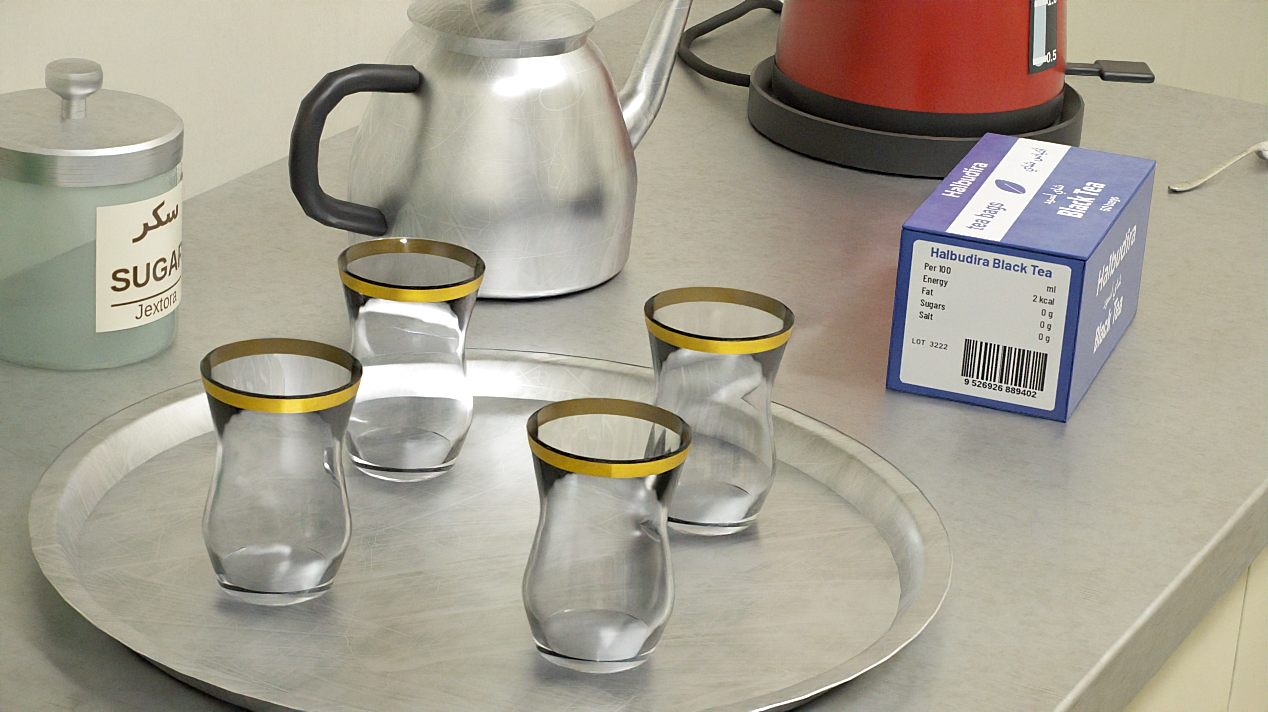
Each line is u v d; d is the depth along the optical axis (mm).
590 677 1104
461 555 1188
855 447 1274
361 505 1224
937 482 1292
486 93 1426
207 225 1520
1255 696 1497
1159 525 1267
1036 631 1170
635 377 1331
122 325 1336
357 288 1217
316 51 1637
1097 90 1836
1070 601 1196
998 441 1337
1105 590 1207
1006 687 1127
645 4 1945
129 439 1245
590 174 1446
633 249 1529
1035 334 1352
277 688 1081
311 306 1429
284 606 1139
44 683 1081
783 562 1201
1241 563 1303
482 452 1279
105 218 1315
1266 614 1479
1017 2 1656
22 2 1409
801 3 1688
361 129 1472
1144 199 1453
